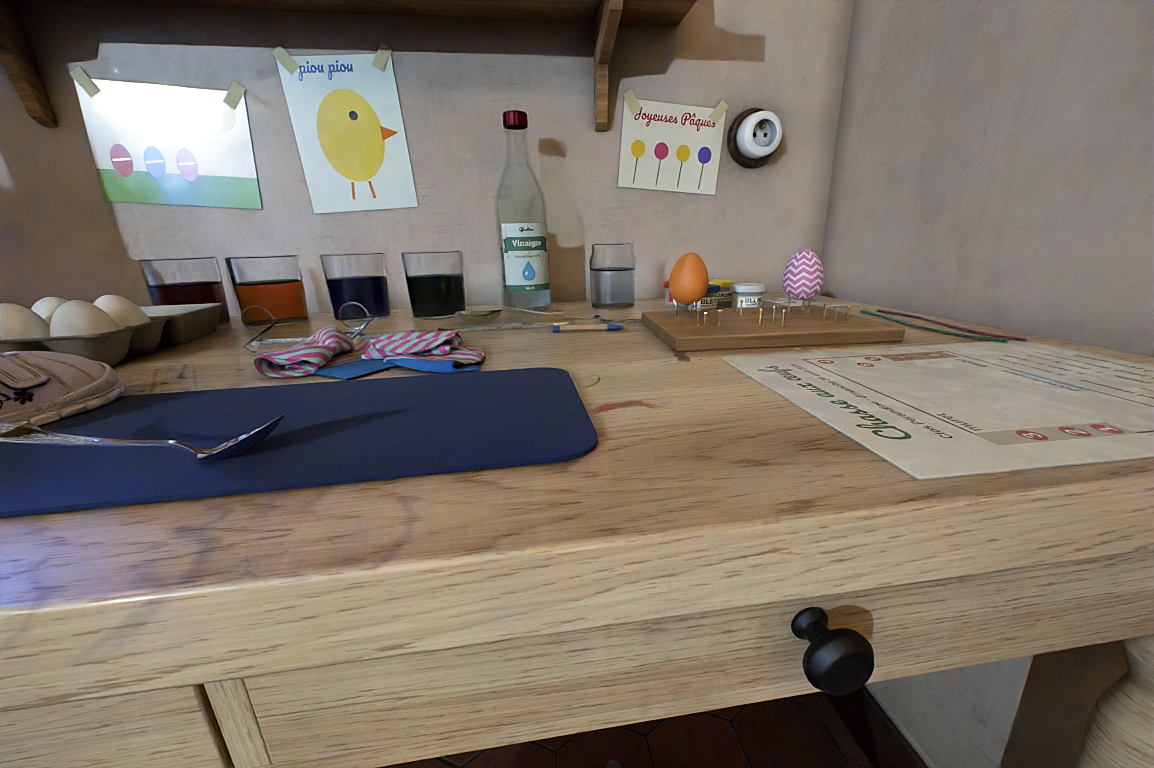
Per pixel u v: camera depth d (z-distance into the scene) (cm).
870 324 45.0
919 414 26.1
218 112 62.5
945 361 36.4
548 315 63.6
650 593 17.1
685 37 68.3
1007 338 43.2
